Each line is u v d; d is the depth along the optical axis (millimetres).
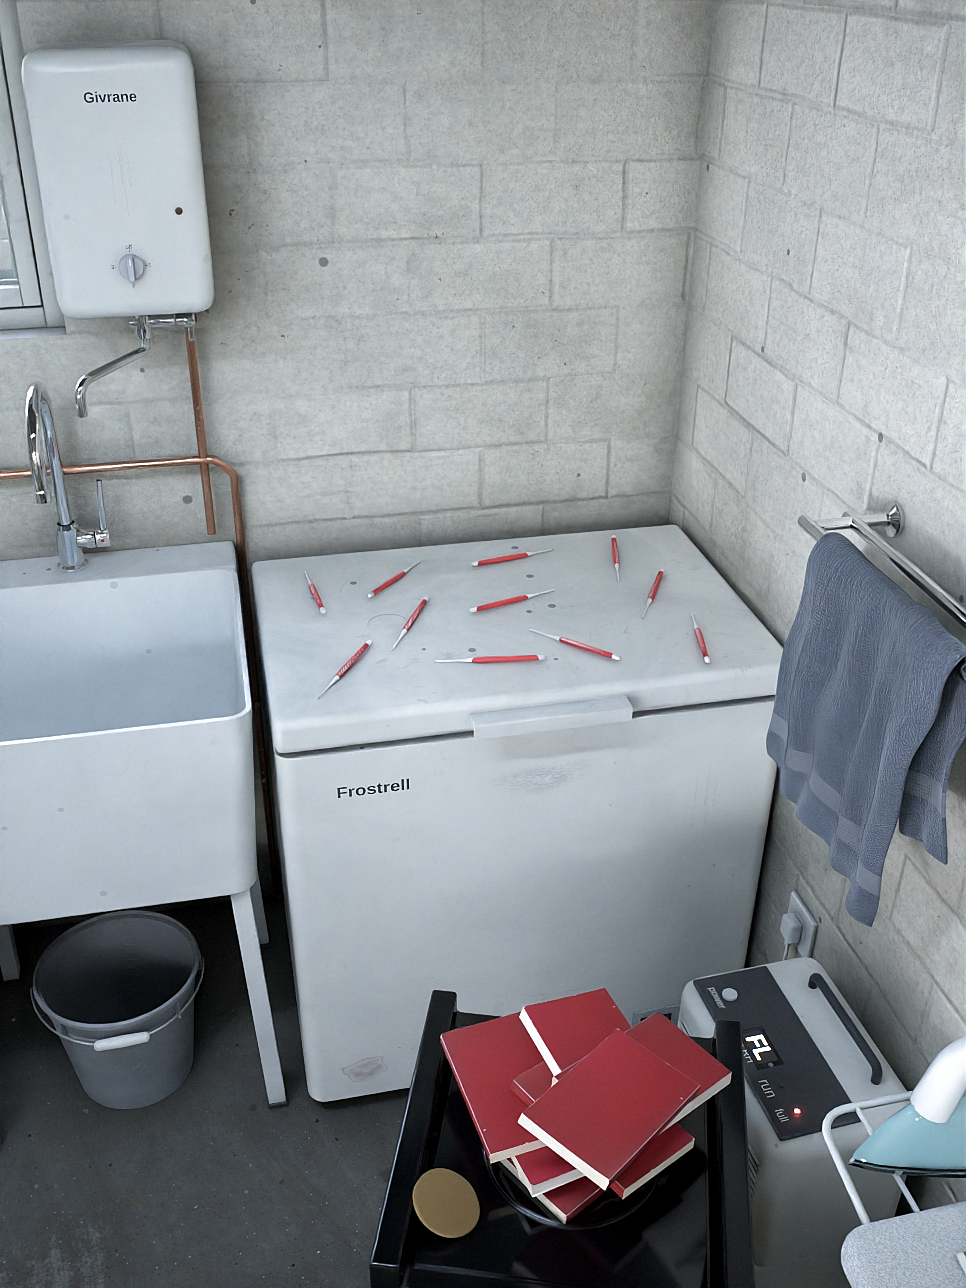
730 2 1890
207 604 2144
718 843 2034
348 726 1750
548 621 1988
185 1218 1982
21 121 1854
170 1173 2056
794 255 1780
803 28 1677
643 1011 2201
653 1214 1320
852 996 1846
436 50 1894
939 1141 1067
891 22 1466
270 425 2138
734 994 1758
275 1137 2122
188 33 1806
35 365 1997
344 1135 2128
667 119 2025
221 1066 2256
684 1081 1339
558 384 2219
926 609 1334
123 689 2180
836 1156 1101
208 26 1807
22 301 1991
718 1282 1406
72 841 1771
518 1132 1341
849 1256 999
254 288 2015
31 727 2173
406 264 2051
